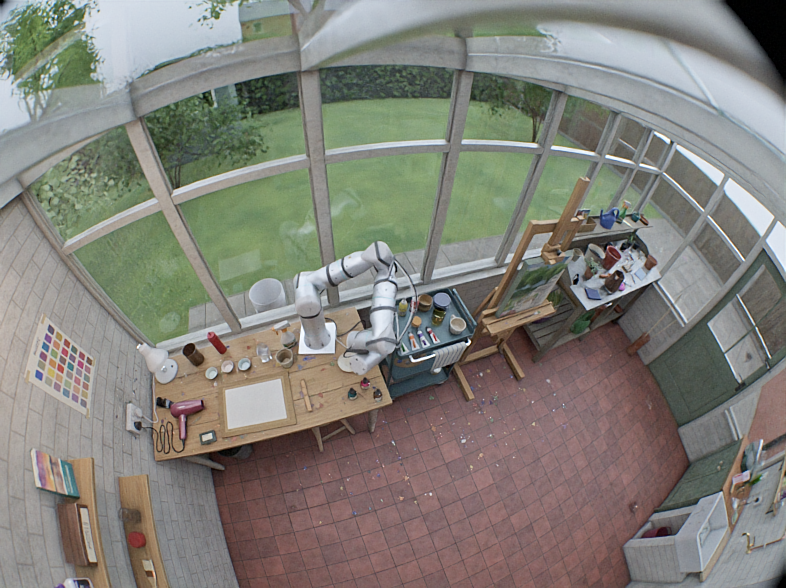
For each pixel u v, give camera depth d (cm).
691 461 166.5
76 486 59.9
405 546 169.7
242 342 169.3
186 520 133.7
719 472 101.9
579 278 187.7
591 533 157.3
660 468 175.3
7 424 42.1
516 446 207.3
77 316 96.0
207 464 172.3
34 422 55.8
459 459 204.5
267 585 149.9
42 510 43.2
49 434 61.9
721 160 36.5
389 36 23.6
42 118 21.9
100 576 44.3
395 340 126.1
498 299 171.6
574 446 202.3
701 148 43.3
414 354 162.0
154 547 79.1
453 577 154.0
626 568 128.7
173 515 123.7
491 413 223.9
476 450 207.7
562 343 234.7
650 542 116.0
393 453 208.7
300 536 173.3
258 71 68.4
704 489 105.5
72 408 79.9
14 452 41.3
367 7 22.3
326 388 154.0
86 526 51.9
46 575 28.2
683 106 22.7
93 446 85.6
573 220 128.2
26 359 59.0
